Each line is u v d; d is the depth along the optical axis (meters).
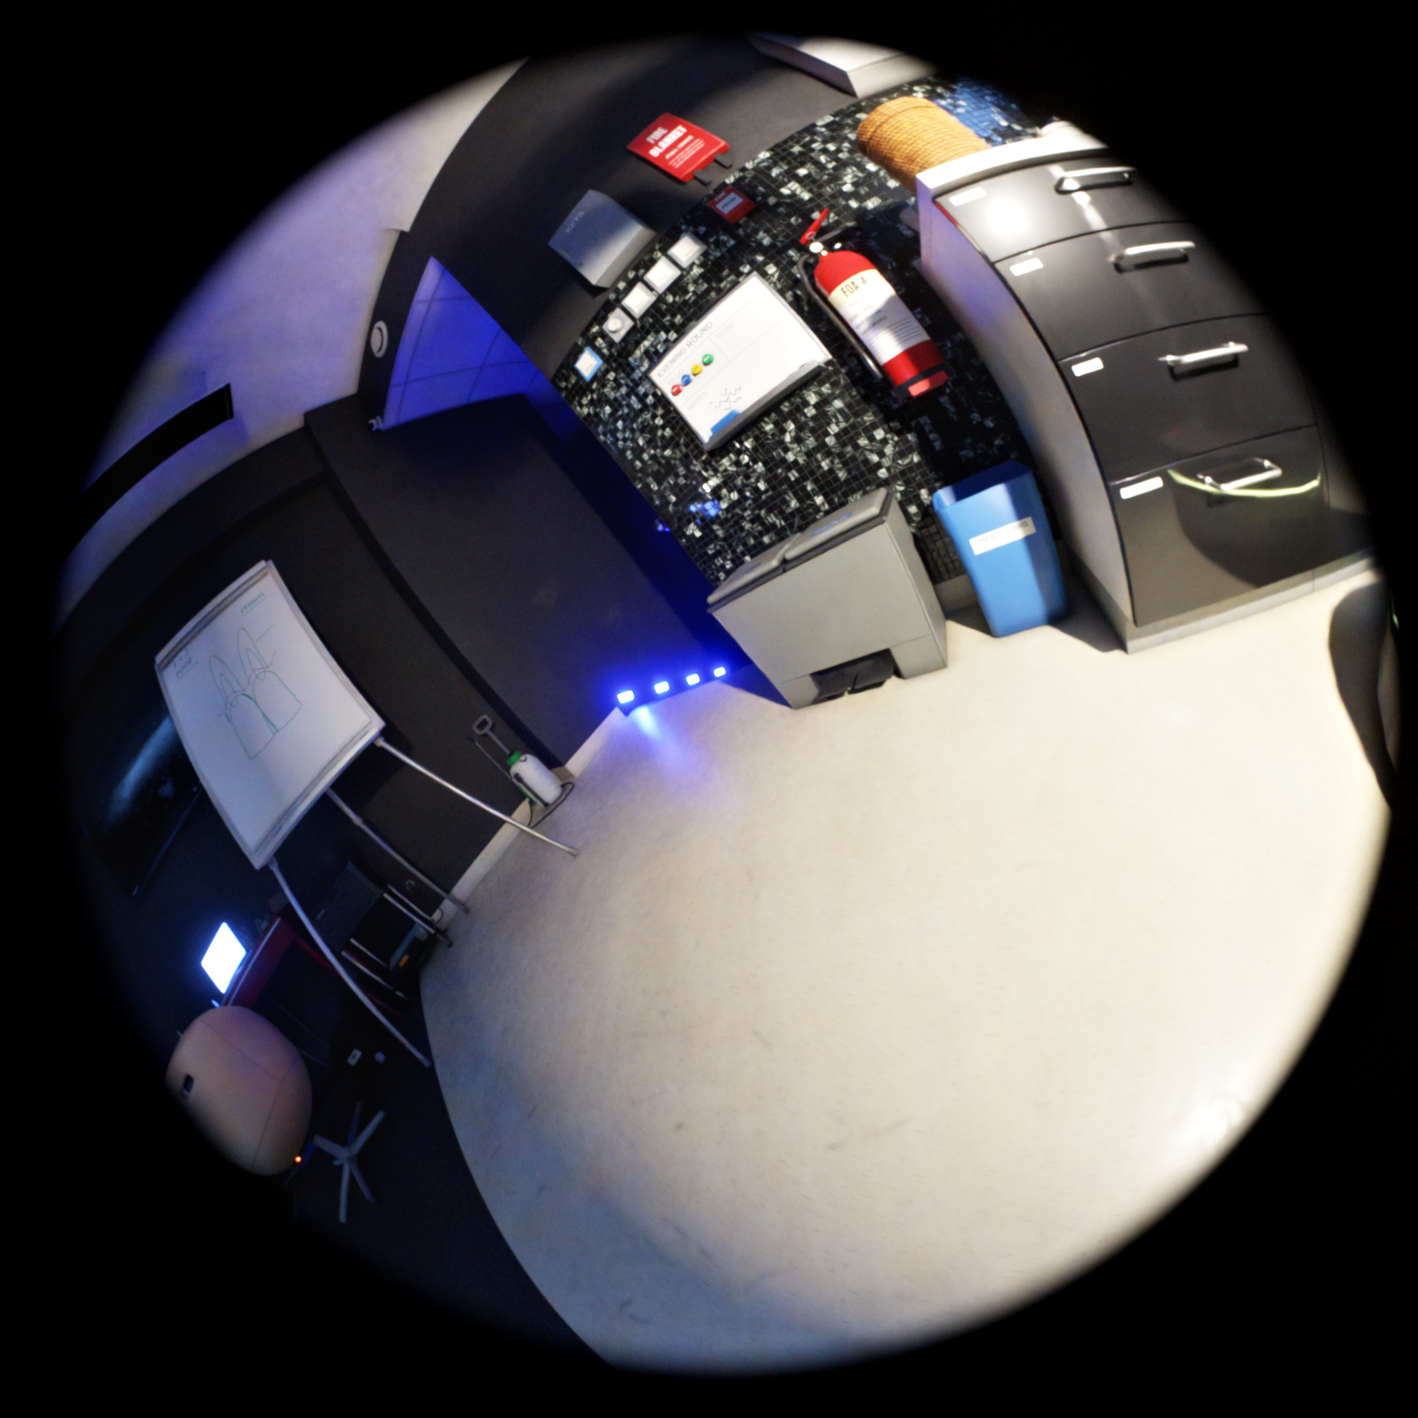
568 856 1.369
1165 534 0.301
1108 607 0.542
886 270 0.493
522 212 0.503
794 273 0.580
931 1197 0.142
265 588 0.831
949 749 0.680
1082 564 0.637
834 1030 0.404
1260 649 0.229
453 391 1.714
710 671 3.123
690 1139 0.338
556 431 3.335
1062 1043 0.210
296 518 1.258
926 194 0.158
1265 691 0.204
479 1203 0.239
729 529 1.201
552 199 0.467
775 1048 0.424
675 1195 0.254
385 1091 0.625
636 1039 0.551
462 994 0.967
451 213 0.455
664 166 0.355
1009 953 0.342
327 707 0.933
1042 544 0.611
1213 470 0.185
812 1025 0.428
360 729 0.995
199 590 0.767
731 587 0.982
